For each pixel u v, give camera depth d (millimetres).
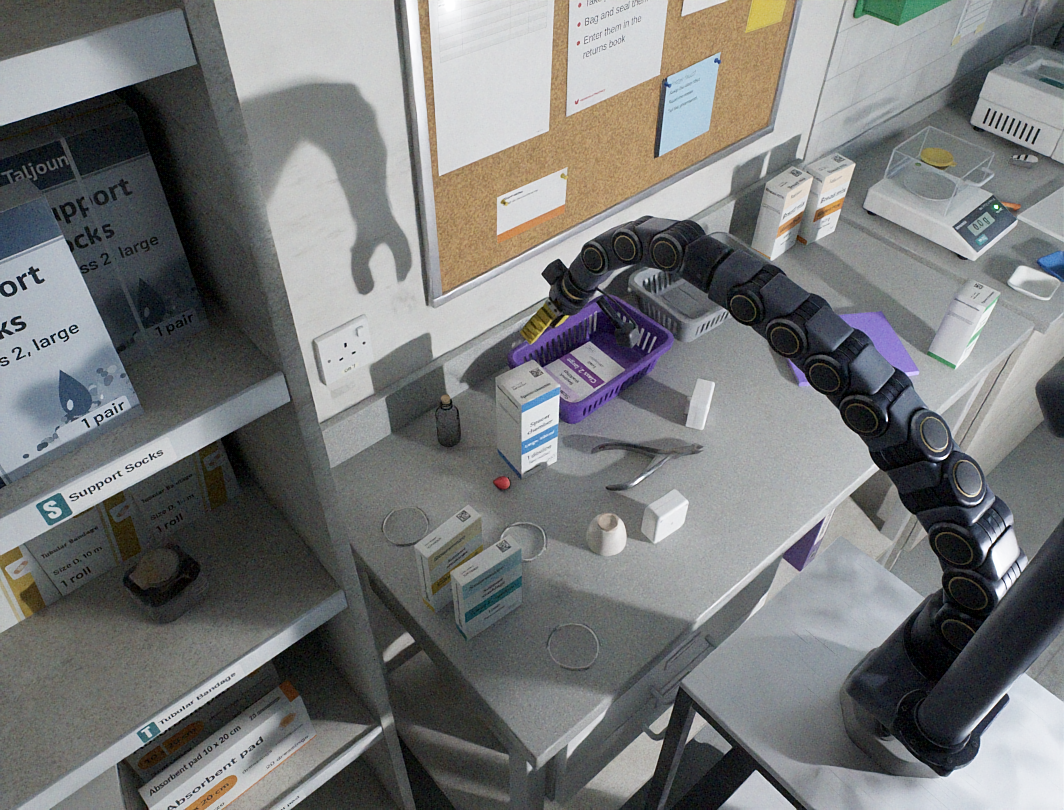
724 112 1621
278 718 1068
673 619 1242
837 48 1771
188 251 738
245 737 1039
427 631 1226
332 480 801
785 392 1555
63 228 599
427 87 1133
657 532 1303
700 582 1284
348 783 1474
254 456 949
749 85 1626
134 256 645
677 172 1627
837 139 1996
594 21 1264
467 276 1396
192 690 843
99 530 898
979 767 1116
